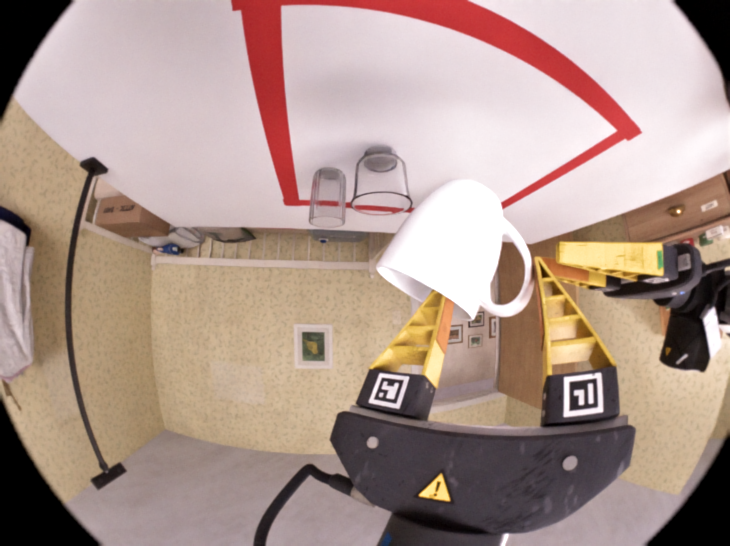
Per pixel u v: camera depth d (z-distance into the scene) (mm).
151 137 250
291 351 1748
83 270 769
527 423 1612
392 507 61
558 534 360
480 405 1926
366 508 963
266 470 1255
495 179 451
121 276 1180
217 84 199
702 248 387
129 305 1258
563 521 439
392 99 260
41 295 373
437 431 82
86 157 211
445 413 1859
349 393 1764
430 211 171
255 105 250
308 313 1826
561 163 352
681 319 95
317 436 1642
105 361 868
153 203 484
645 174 290
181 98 201
